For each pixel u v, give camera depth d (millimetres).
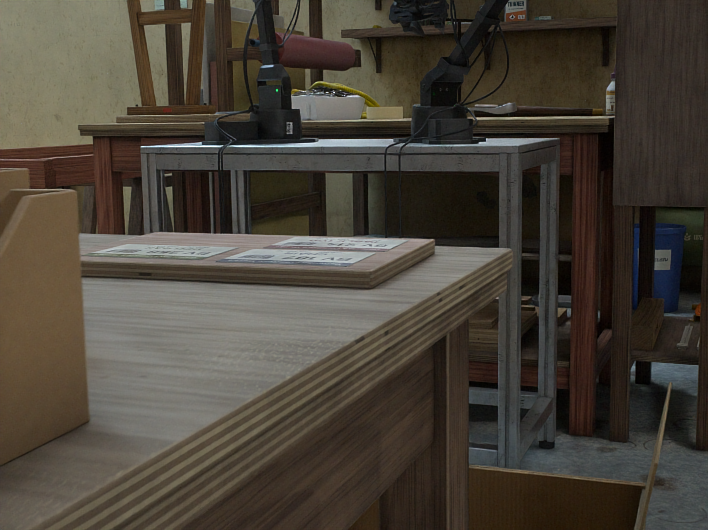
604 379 3181
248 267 699
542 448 2587
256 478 516
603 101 4861
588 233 2598
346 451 631
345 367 511
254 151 2268
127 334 545
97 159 3120
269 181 4109
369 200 5383
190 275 715
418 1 2414
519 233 2101
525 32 4950
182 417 394
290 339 526
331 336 532
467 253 829
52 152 4901
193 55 3098
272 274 694
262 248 790
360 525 1694
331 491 611
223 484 405
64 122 6030
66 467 340
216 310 607
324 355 491
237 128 2379
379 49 5230
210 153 2348
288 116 2449
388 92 5254
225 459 405
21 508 306
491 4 2165
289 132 2455
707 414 2537
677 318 3072
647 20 2450
